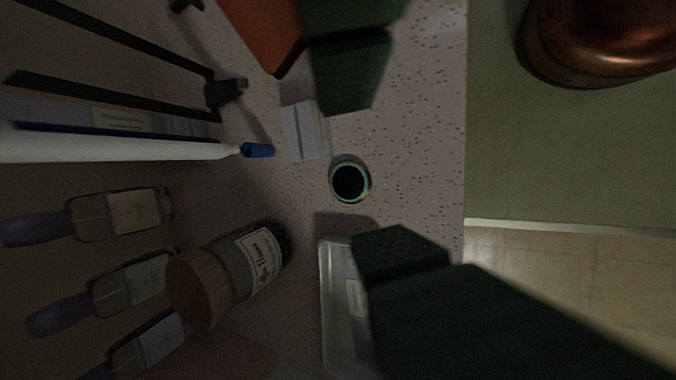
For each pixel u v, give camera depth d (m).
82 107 0.171
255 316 0.263
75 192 0.216
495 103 0.766
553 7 0.542
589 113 0.665
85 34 0.224
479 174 0.824
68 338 0.210
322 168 0.183
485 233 0.848
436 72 0.133
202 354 0.258
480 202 0.838
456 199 0.140
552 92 0.695
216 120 0.222
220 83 0.208
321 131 0.153
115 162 0.245
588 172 0.687
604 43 0.504
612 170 0.663
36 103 0.150
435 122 0.138
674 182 0.611
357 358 0.193
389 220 0.163
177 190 0.297
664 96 0.594
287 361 0.249
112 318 0.241
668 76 0.586
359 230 0.177
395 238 0.059
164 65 0.262
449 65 0.129
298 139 0.151
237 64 0.208
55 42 0.205
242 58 0.203
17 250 0.183
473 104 0.796
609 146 0.657
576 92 0.670
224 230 0.263
